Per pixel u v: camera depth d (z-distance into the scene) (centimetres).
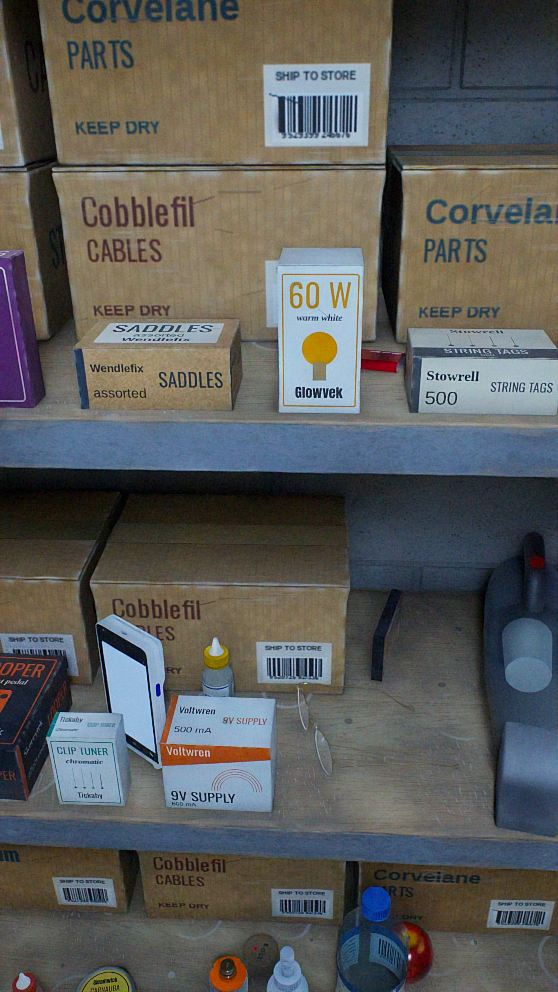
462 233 72.5
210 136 70.3
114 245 75.0
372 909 93.4
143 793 85.4
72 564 95.6
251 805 82.6
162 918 120.2
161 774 87.7
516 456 60.7
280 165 71.1
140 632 83.3
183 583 92.1
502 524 113.0
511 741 81.3
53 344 78.9
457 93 89.1
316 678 97.7
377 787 85.7
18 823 83.3
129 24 66.8
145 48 67.5
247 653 96.2
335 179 71.3
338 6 65.0
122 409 63.2
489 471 61.4
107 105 69.9
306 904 117.2
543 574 95.8
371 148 69.5
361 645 107.0
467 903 114.3
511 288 74.4
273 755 83.1
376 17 65.0
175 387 62.1
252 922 119.5
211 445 61.9
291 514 105.8
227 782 81.3
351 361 60.0
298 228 73.5
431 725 93.7
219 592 92.4
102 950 115.9
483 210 71.5
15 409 63.6
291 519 104.6
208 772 80.8
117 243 74.9
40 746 87.9
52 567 95.1
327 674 97.2
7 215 74.7
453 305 75.5
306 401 61.7
